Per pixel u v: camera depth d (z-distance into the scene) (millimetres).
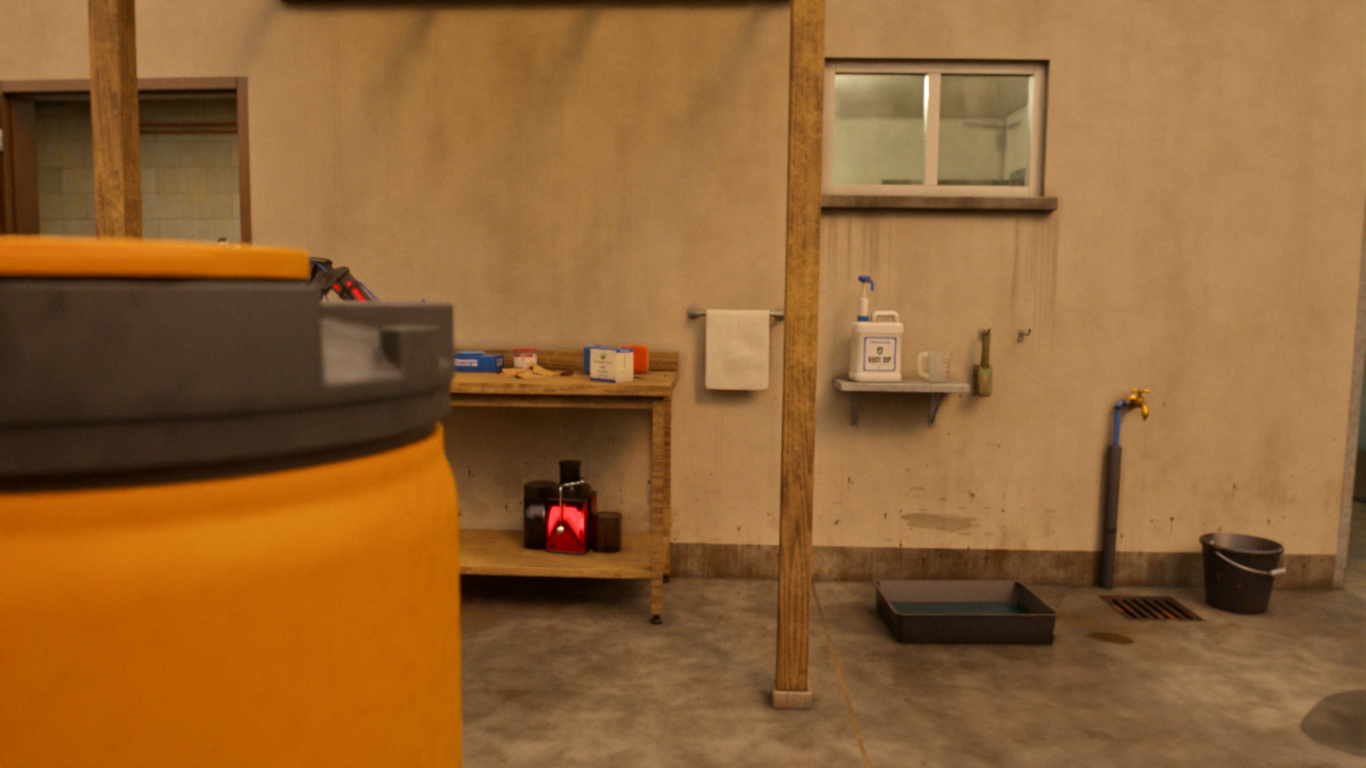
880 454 3924
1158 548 3914
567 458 3983
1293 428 3838
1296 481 3860
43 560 1004
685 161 3836
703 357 3915
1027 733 2598
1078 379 3857
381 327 1424
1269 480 3864
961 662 3105
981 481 3917
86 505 1023
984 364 3793
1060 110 3750
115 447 1018
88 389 996
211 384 1060
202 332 1049
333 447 1220
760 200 3839
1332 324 3788
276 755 1142
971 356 3866
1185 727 2632
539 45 3813
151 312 1018
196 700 1076
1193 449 3865
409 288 3938
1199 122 3730
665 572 3928
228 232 8190
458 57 3832
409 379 1301
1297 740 2549
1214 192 3756
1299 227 3755
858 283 3856
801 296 2633
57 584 1004
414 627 1333
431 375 1365
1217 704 2782
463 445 3997
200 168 8143
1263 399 3831
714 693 2850
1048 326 3840
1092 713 2724
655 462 3375
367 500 1252
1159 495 3891
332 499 1204
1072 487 3903
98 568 1021
